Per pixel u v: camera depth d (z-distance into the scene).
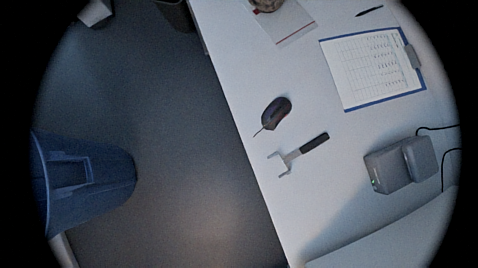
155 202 1.397
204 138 1.415
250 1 0.465
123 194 1.254
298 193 0.508
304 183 0.509
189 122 1.419
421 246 0.339
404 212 0.506
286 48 0.522
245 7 0.527
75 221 0.864
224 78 0.518
